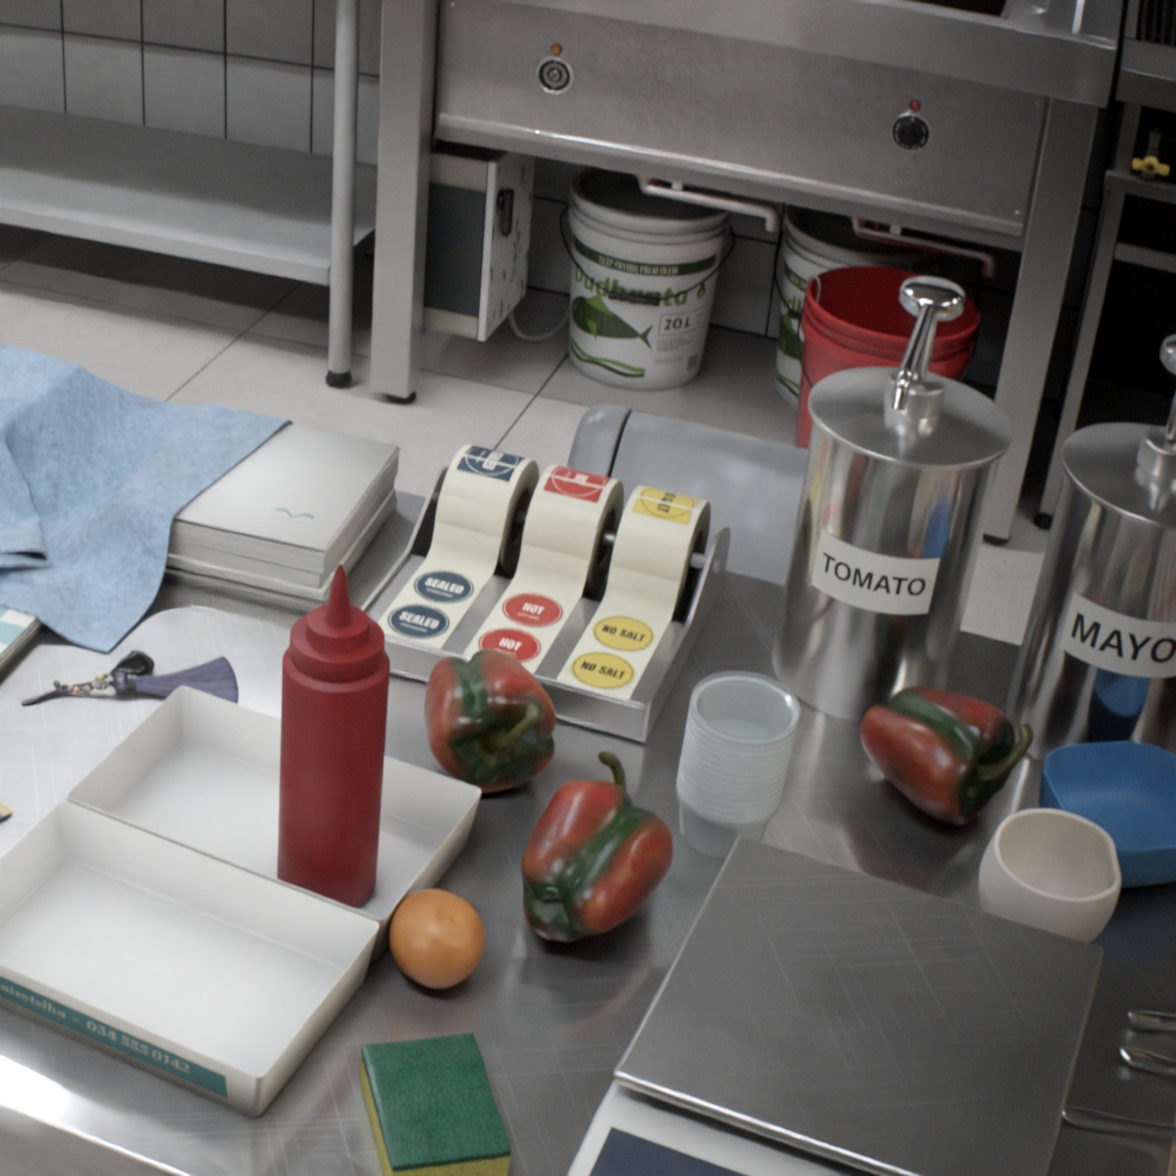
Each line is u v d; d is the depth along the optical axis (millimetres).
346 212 3338
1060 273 2751
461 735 1078
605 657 1178
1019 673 1134
